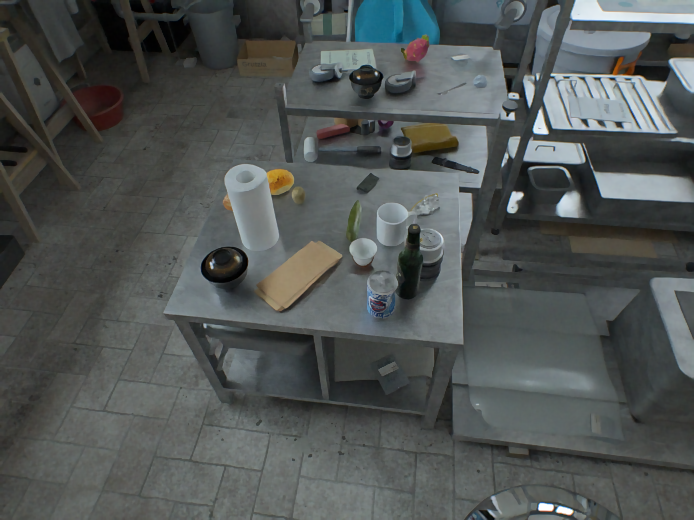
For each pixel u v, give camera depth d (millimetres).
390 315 1122
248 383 1533
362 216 1354
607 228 2136
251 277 1220
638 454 1454
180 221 2247
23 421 1620
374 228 1322
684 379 1320
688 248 2050
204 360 1380
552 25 2313
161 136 2712
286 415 1609
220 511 1420
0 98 1903
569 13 1396
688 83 1693
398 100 1622
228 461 1515
